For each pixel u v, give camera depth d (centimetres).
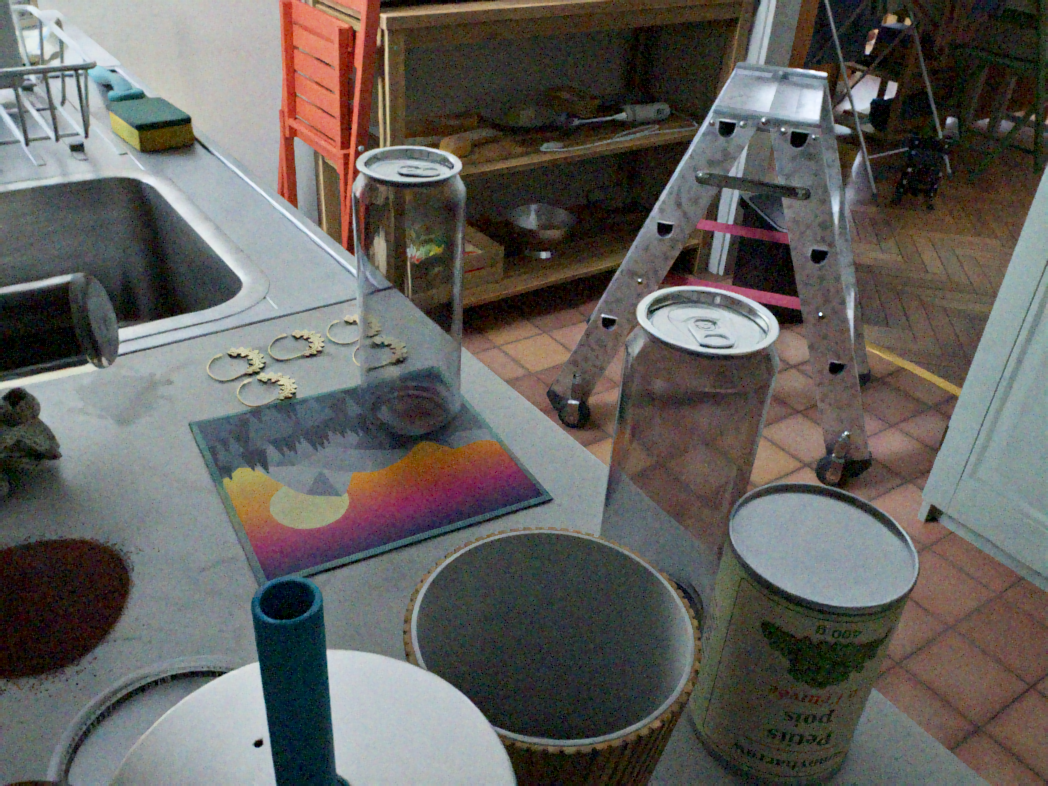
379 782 16.1
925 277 304.1
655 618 34.9
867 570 36.1
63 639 43.9
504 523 53.5
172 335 69.1
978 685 161.2
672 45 286.6
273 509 53.1
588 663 38.5
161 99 109.6
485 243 259.4
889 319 277.1
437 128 239.6
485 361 243.2
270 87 234.5
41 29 115.6
